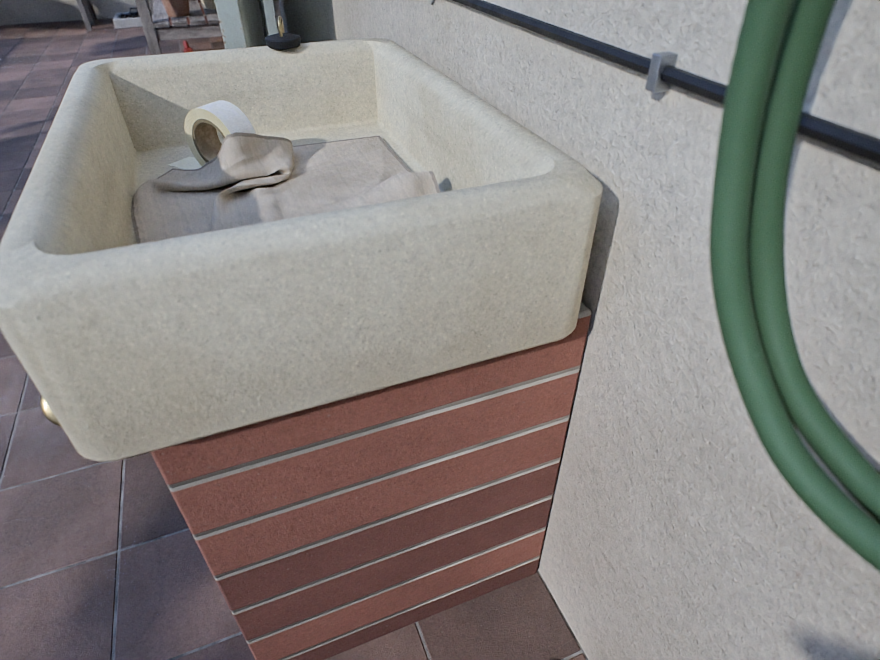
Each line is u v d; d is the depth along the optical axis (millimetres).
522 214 399
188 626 789
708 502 454
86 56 3426
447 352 453
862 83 275
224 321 359
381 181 666
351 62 784
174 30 2853
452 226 382
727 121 246
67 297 313
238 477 489
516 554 785
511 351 482
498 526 718
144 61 701
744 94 237
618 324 512
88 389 351
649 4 390
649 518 539
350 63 785
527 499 705
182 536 898
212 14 2999
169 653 761
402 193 584
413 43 828
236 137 631
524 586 835
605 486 604
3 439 1055
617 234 483
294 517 551
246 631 639
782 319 286
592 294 540
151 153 746
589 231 437
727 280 270
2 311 308
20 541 891
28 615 801
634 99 425
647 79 388
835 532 254
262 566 578
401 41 874
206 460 463
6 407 1120
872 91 272
